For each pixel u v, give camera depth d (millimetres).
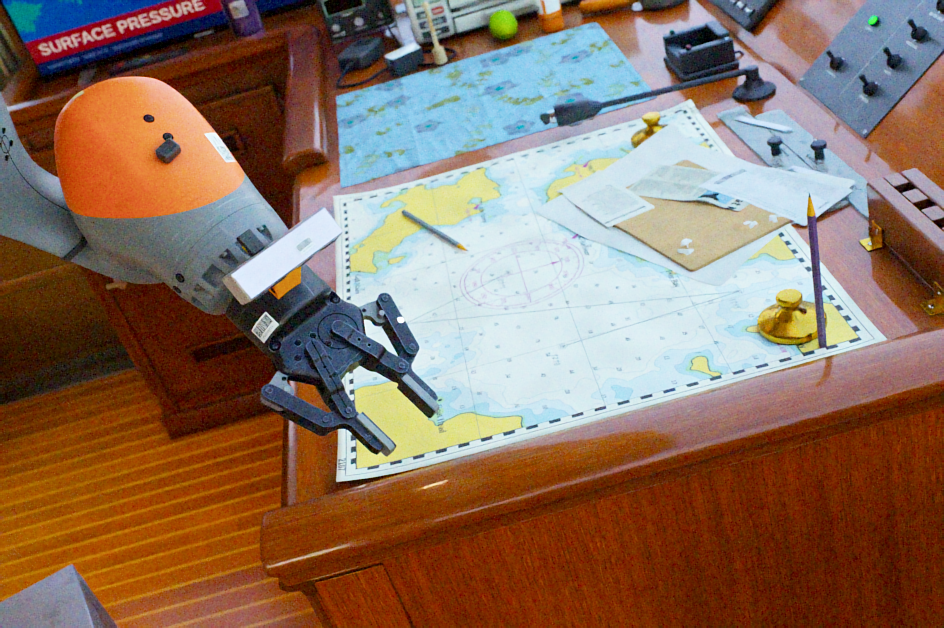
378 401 1049
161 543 2325
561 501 889
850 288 1010
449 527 866
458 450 956
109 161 800
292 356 816
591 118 1434
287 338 821
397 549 897
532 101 1578
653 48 1634
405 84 1773
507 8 1869
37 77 2355
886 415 884
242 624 2063
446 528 866
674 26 1689
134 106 816
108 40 2282
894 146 1183
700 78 1495
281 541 873
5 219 854
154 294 2397
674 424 869
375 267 1278
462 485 873
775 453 899
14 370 3017
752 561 970
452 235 1296
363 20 1968
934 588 1024
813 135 1277
